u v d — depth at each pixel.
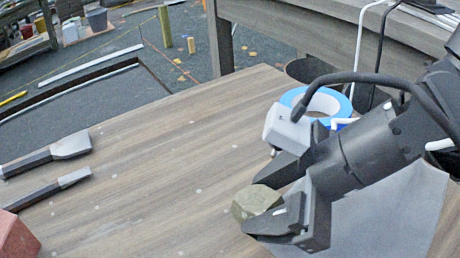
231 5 0.951
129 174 0.410
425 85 0.170
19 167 0.402
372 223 0.291
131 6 4.636
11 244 0.243
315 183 0.244
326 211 0.238
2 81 2.704
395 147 0.198
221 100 0.555
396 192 0.318
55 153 0.426
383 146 0.204
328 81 0.201
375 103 1.127
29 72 2.756
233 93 0.572
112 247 0.309
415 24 0.421
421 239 0.277
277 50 2.515
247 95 0.563
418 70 0.474
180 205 0.362
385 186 0.336
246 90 0.578
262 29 0.862
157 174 0.408
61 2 4.256
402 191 0.320
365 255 0.270
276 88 0.578
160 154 0.443
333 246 0.278
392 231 0.290
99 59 2.670
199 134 0.476
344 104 0.447
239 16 0.938
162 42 2.897
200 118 0.512
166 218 0.345
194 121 0.506
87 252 0.301
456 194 0.319
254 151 0.435
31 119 2.024
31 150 1.694
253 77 0.620
